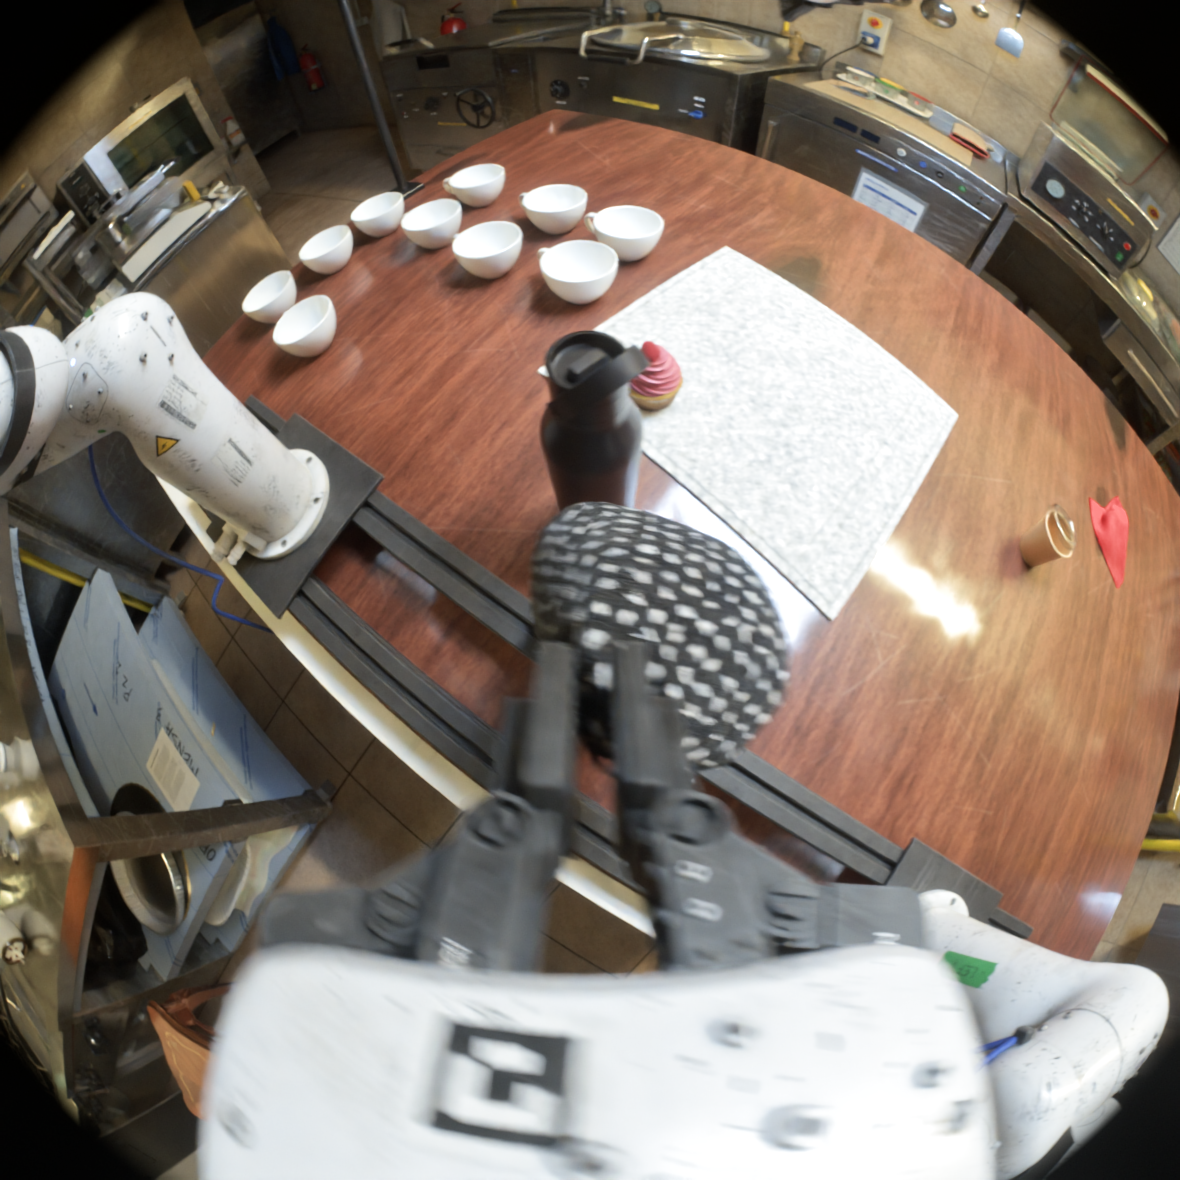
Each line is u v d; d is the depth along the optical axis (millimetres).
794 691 434
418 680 409
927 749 411
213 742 1067
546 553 164
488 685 446
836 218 631
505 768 87
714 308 552
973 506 477
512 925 56
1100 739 386
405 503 497
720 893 60
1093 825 355
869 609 451
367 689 448
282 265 980
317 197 2031
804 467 488
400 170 625
